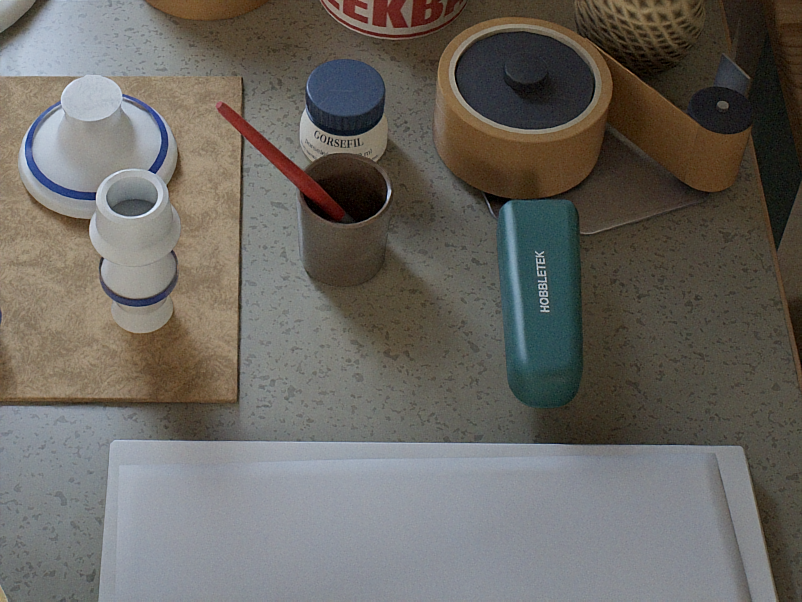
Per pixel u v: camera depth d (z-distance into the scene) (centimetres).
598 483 79.9
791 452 82.8
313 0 105.6
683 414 84.4
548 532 78.1
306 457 81.2
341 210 89.1
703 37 102.6
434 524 78.6
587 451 81.1
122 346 87.6
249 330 88.5
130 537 78.5
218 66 101.9
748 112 91.0
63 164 93.9
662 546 77.6
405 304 89.5
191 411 85.2
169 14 105.1
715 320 88.3
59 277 90.7
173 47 103.1
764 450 82.9
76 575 79.2
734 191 94.2
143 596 76.5
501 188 93.1
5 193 94.9
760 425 83.9
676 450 81.0
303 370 86.7
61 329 88.4
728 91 92.1
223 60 102.2
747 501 79.1
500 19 96.5
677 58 98.3
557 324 83.1
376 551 77.7
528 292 84.5
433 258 91.5
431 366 86.7
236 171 95.6
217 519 79.0
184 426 84.6
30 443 84.2
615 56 98.1
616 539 77.9
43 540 80.5
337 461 80.9
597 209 93.3
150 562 77.6
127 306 86.4
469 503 79.3
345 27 103.9
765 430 83.7
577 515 78.7
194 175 95.5
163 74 101.5
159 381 86.0
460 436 83.9
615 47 97.6
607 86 92.7
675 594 75.9
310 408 85.2
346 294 90.0
